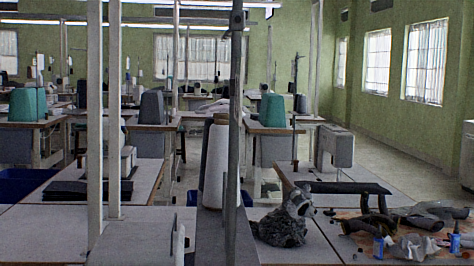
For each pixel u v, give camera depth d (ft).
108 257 3.079
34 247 6.068
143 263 3.064
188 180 21.784
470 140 20.786
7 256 5.770
